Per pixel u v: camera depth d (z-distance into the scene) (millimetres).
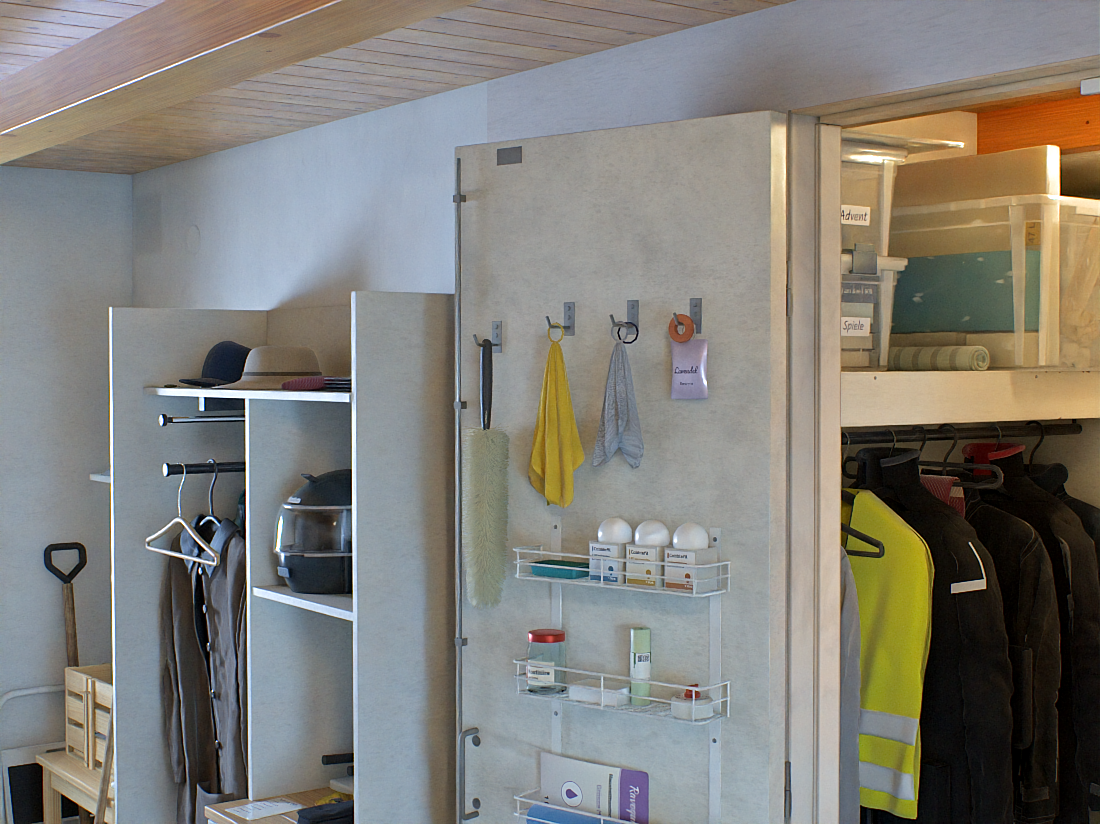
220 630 3705
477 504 2879
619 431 2683
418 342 3174
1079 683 3139
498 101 3301
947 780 2984
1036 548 3076
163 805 4009
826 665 2672
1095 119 3499
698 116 2798
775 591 2581
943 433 3235
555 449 2775
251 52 2454
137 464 3952
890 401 2775
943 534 2987
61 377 4819
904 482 3088
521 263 2880
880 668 2965
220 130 4017
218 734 3723
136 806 3965
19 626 4755
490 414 2892
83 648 4876
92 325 4875
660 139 2683
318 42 2381
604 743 2783
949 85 2349
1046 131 3604
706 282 2631
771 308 2558
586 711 2807
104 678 4518
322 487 3390
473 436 2895
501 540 2885
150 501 3974
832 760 2686
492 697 2945
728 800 2624
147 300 4851
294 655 3557
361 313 3094
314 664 3588
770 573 2567
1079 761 3148
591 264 2780
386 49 2994
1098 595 3136
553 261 2833
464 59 3095
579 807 2790
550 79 3152
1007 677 2929
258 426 3493
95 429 4887
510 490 2907
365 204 3757
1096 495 3606
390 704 3150
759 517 2576
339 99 3556
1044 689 3071
